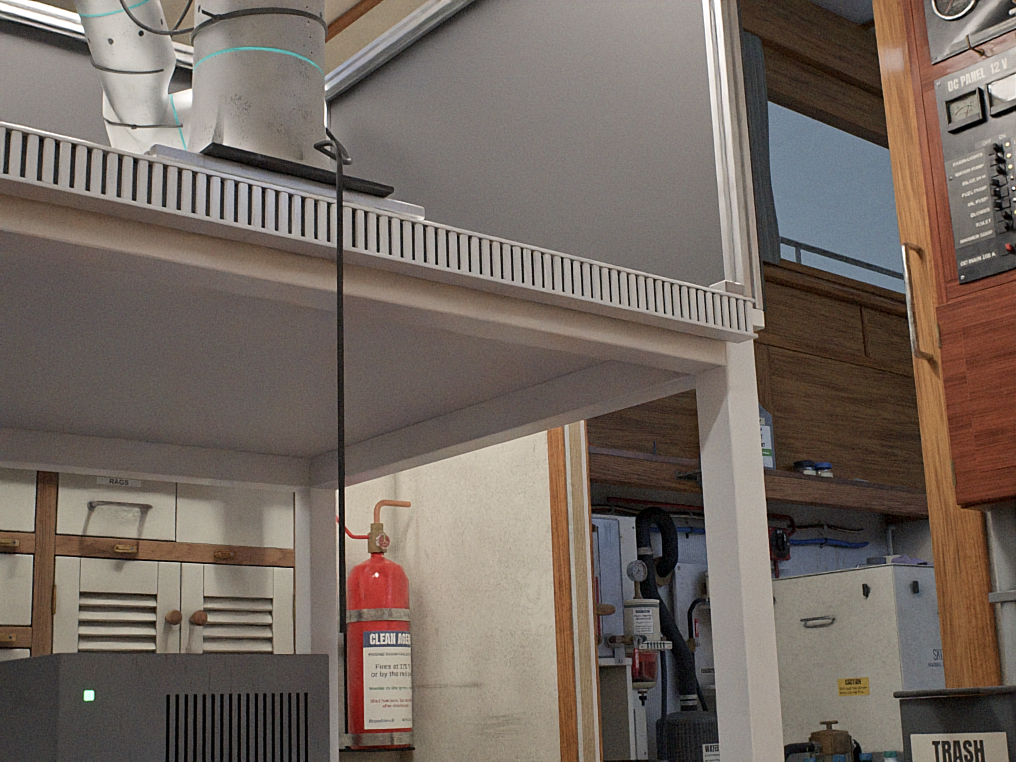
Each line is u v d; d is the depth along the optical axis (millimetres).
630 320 1388
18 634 2249
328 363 1613
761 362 4612
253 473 2118
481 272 1244
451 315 1265
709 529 1481
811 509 4629
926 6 2270
